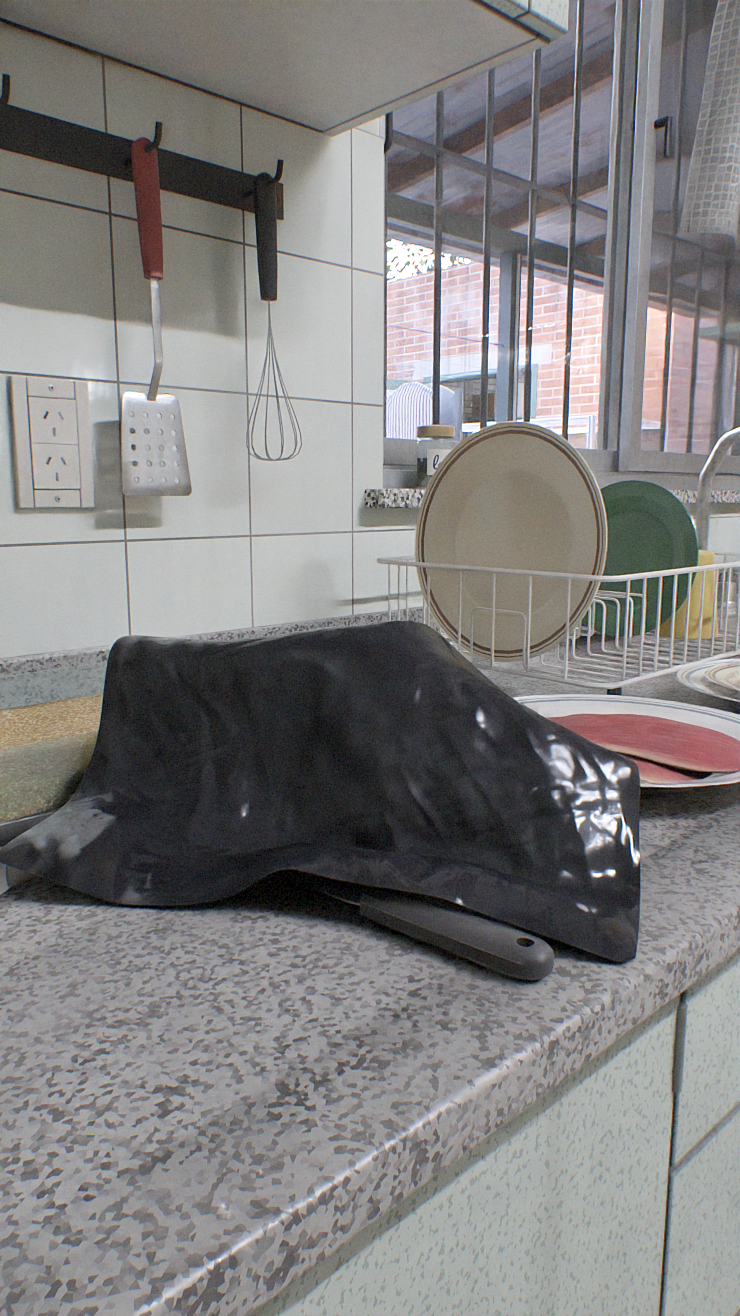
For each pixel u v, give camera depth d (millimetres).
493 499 974
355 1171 271
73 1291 228
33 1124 289
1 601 817
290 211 974
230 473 965
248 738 532
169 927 419
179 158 875
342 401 1058
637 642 1212
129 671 550
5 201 775
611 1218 465
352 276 1044
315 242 1002
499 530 971
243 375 961
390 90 879
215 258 920
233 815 514
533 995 363
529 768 486
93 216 829
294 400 1010
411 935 403
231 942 405
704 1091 525
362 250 1049
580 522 892
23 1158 274
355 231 1038
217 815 513
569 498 902
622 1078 453
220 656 536
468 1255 379
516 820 475
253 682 531
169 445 873
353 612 1113
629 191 1514
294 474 1024
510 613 941
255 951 397
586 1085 429
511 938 380
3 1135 284
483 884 417
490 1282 394
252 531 995
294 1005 356
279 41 783
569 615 899
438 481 1010
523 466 942
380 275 1073
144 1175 267
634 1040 457
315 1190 262
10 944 403
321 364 1030
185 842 496
